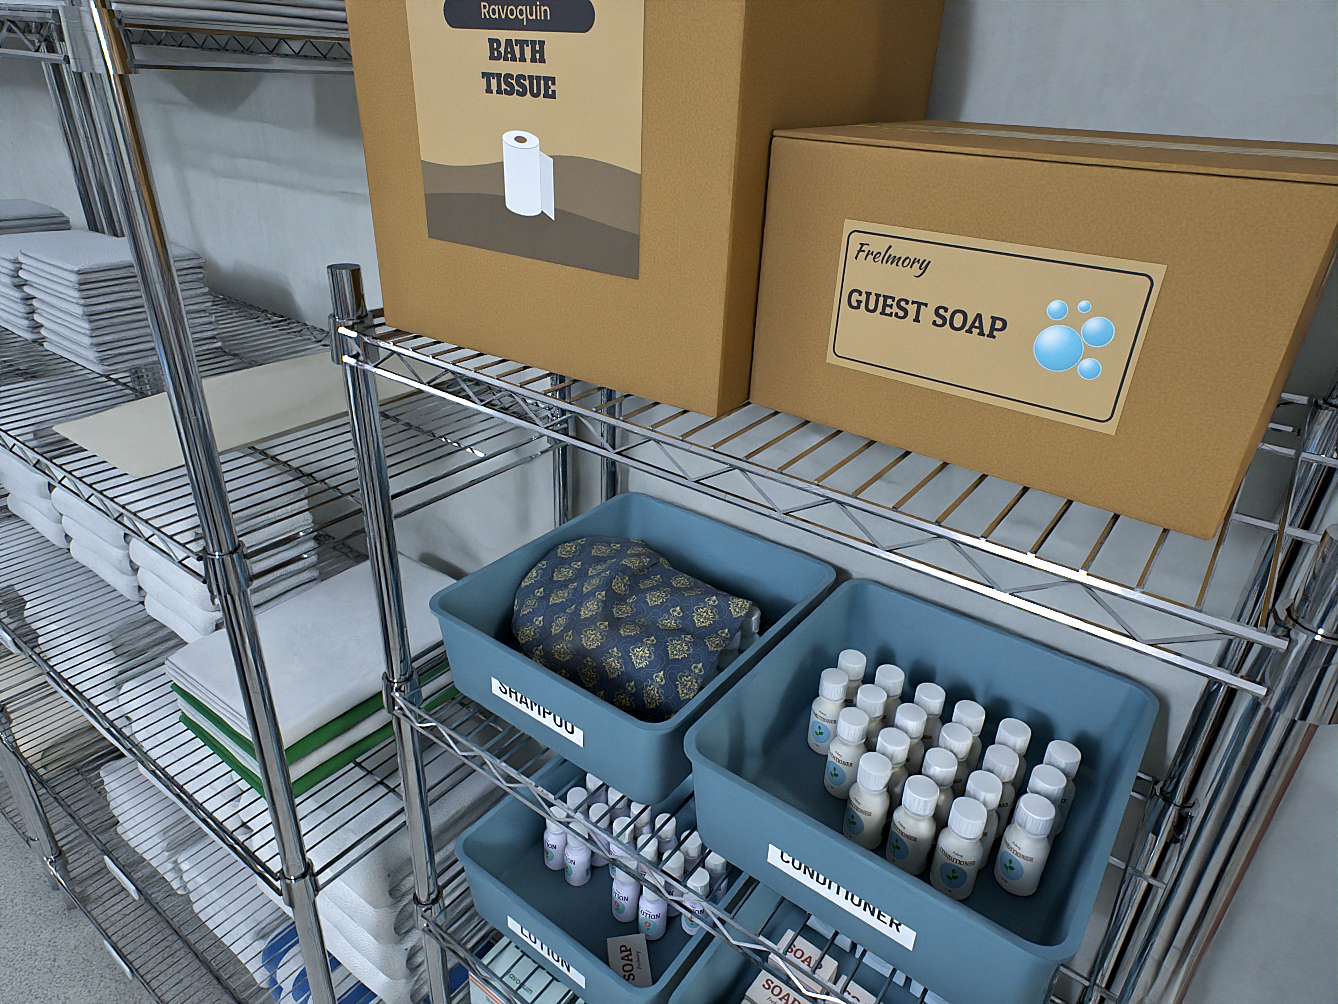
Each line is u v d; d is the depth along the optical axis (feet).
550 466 3.666
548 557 2.876
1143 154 1.295
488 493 4.004
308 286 4.305
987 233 1.349
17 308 3.882
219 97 4.188
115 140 1.875
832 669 2.430
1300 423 2.002
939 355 1.463
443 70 1.734
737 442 3.008
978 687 2.606
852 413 1.610
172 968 5.917
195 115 4.372
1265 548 2.043
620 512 3.219
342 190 3.865
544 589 2.772
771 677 2.379
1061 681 2.446
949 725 2.243
